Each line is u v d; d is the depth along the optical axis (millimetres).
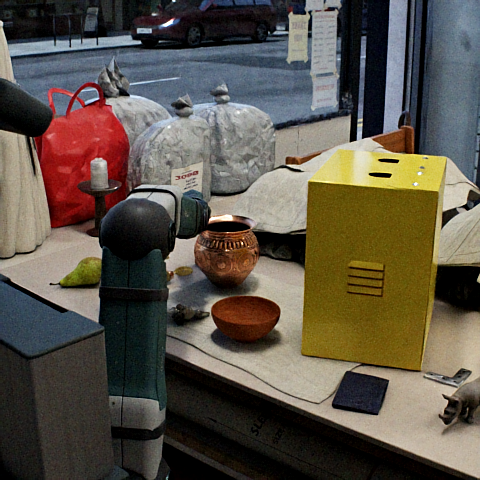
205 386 1532
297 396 1135
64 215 1982
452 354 1268
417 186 1137
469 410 1055
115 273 964
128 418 950
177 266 1654
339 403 1103
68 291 1511
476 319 1403
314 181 1166
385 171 1231
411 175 1203
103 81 2280
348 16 3677
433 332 1350
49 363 714
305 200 1683
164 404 993
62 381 731
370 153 1360
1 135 1727
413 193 1125
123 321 961
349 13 3677
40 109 853
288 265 1668
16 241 1788
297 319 1399
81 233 1955
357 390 1134
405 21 4483
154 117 2368
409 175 1202
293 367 1223
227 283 1508
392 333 1203
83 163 2001
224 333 1289
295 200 1698
